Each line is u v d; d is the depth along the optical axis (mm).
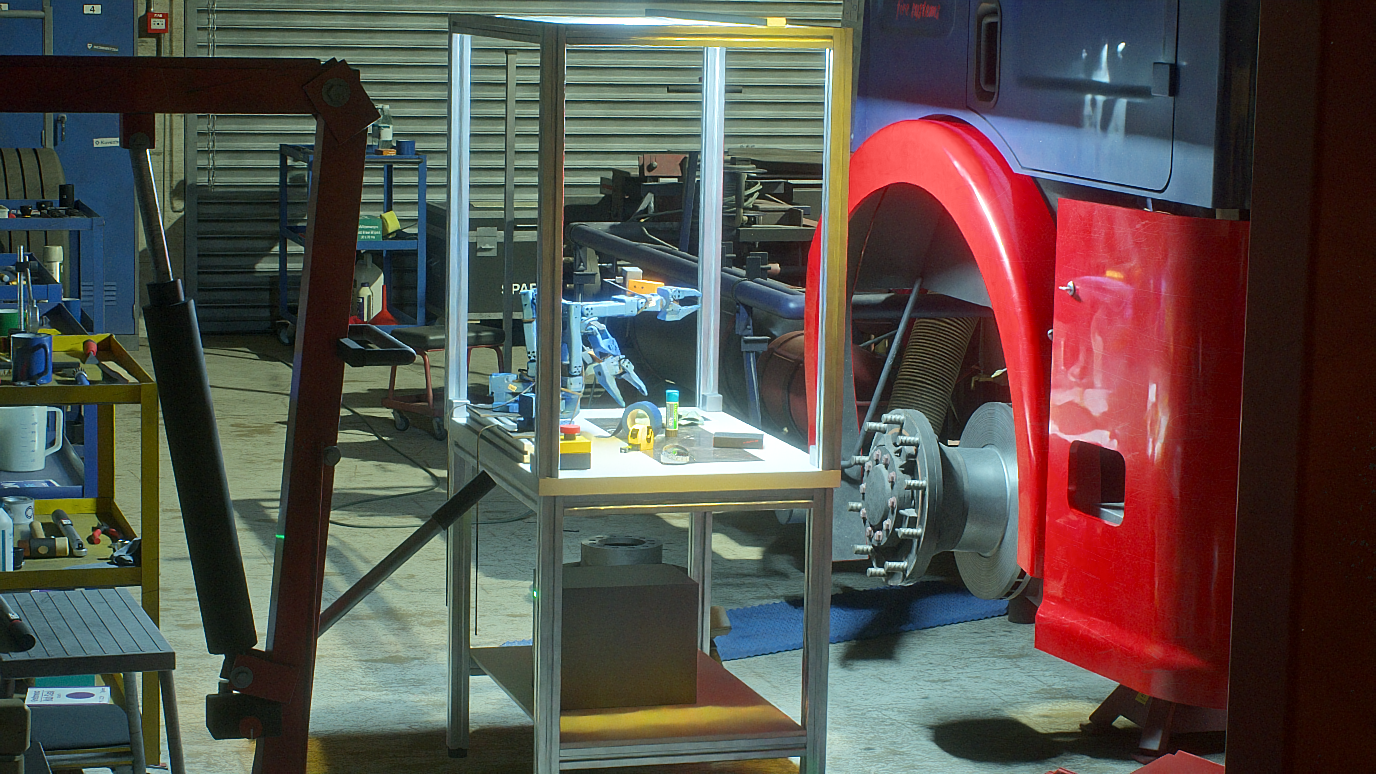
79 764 5967
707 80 6572
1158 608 5505
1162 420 5468
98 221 9545
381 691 7197
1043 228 6076
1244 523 2270
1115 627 5639
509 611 8108
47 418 7721
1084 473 5896
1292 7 2183
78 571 5915
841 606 8170
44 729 6086
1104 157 5756
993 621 8109
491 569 8661
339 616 4973
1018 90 6139
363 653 7585
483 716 6979
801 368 8045
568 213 11354
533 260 13430
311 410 4812
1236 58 5292
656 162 10681
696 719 6041
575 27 5642
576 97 14186
